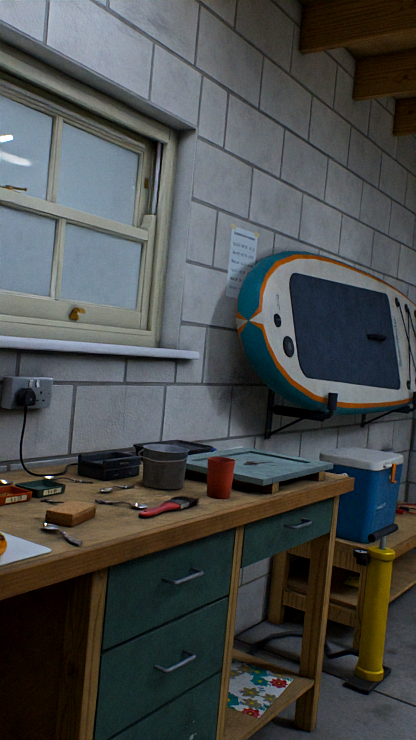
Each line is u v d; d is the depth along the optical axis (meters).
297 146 3.091
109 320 2.354
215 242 2.640
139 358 2.340
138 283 2.486
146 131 2.380
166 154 2.489
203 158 2.522
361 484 3.065
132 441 2.346
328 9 2.935
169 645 1.596
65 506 1.461
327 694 2.613
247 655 2.466
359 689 2.648
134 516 1.544
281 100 2.938
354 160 3.606
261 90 2.801
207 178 2.554
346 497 3.104
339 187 3.488
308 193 3.227
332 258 3.502
